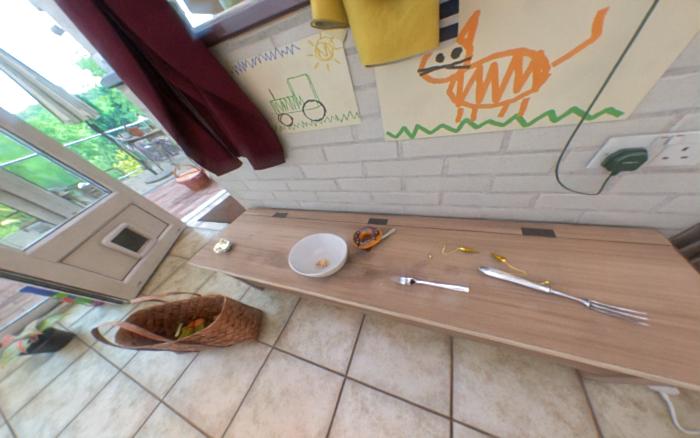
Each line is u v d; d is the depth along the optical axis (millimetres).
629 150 382
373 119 493
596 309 405
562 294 432
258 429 676
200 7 1965
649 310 388
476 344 724
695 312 372
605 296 421
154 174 3316
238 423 700
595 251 497
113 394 865
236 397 759
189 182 2383
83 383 932
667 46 284
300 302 1009
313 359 801
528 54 328
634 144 382
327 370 762
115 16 366
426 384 671
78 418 822
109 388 888
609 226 558
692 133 347
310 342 852
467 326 434
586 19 284
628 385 576
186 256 1515
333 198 813
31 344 1069
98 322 1200
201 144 612
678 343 347
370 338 814
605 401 563
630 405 548
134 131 3000
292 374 777
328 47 396
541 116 392
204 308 942
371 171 634
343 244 624
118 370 943
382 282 558
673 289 405
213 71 441
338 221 814
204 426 714
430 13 269
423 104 433
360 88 445
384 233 701
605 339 371
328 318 915
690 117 337
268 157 631
